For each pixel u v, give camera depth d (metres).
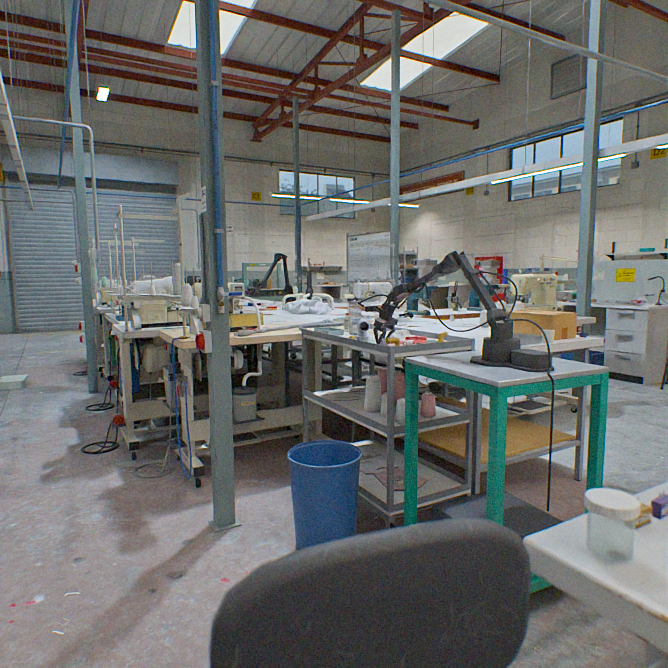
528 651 1.473
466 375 1.545
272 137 11.837
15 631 1.570
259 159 11.729
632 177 8.032
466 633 0.505
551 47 9.143
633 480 2.679
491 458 1.466
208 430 2.741
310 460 2.133
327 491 1.878
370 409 2.283
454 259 1.815
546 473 2.780
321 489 1.876
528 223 9.822
